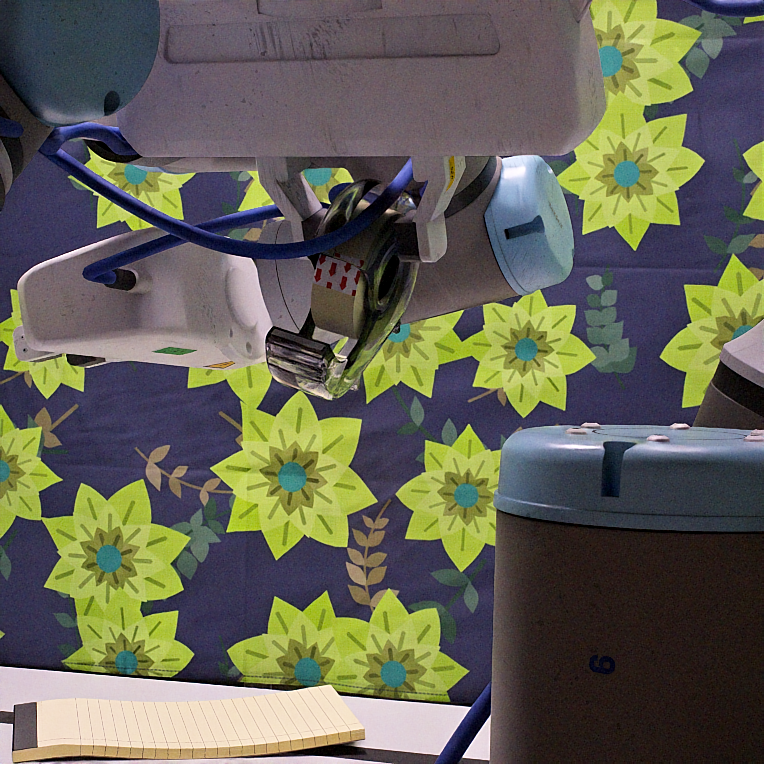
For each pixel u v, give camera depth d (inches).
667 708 17.90
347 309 29.67
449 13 27.49
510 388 49.24
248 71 29.21
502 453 19.44
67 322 33.27
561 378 48.77
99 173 52.01
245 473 51.43
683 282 47.60
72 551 52.71
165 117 30.13
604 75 47.97
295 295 34.63
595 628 18.09
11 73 24.51
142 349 35.82
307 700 47.01
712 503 17.82
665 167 47.59
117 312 33.04
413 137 28.48
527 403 49.16
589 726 18.15
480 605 49.56
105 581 52.40
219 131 29.82
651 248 47.71
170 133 30.20
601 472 18.05
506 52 27.36
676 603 17.85
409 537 49.85
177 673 52.06
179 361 38.03
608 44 47.90
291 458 51.12
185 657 52.00
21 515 53.14
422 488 49.73
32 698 48.92
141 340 33.32
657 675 17.90
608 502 18.01
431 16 27.73
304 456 51.01
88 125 28.38
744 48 47.06
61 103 24.88
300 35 28.72
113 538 52.29
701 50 47.35
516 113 27.65
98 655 52.54
